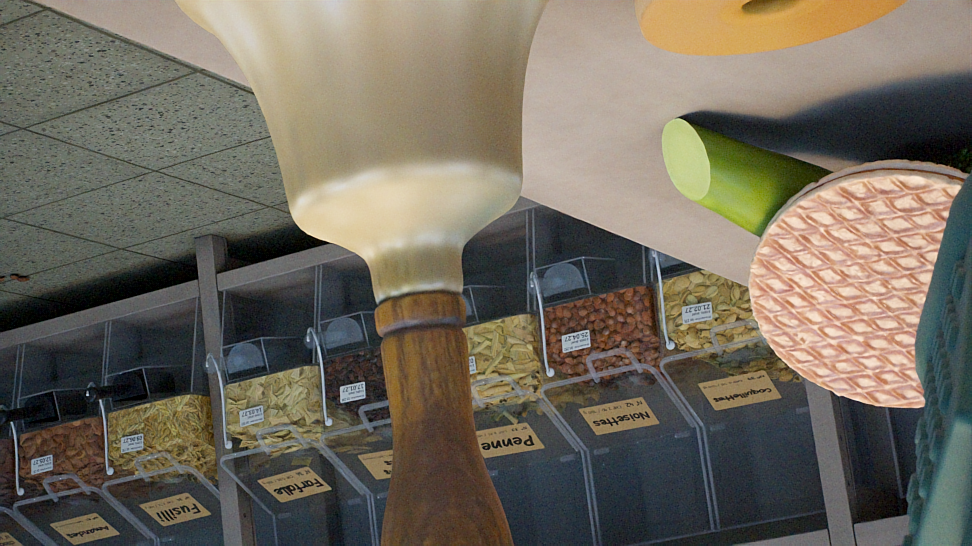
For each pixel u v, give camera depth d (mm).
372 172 360
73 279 3578
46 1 397
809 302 543
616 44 464
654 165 566
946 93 535
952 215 193
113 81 2635
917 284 532
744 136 550
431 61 362
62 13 2391
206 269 3396
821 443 2849
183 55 436
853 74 509
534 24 385
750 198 531
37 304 3717
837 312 544
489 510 361
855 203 520
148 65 2594
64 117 2746
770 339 554
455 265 373
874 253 529
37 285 3586
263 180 3146
